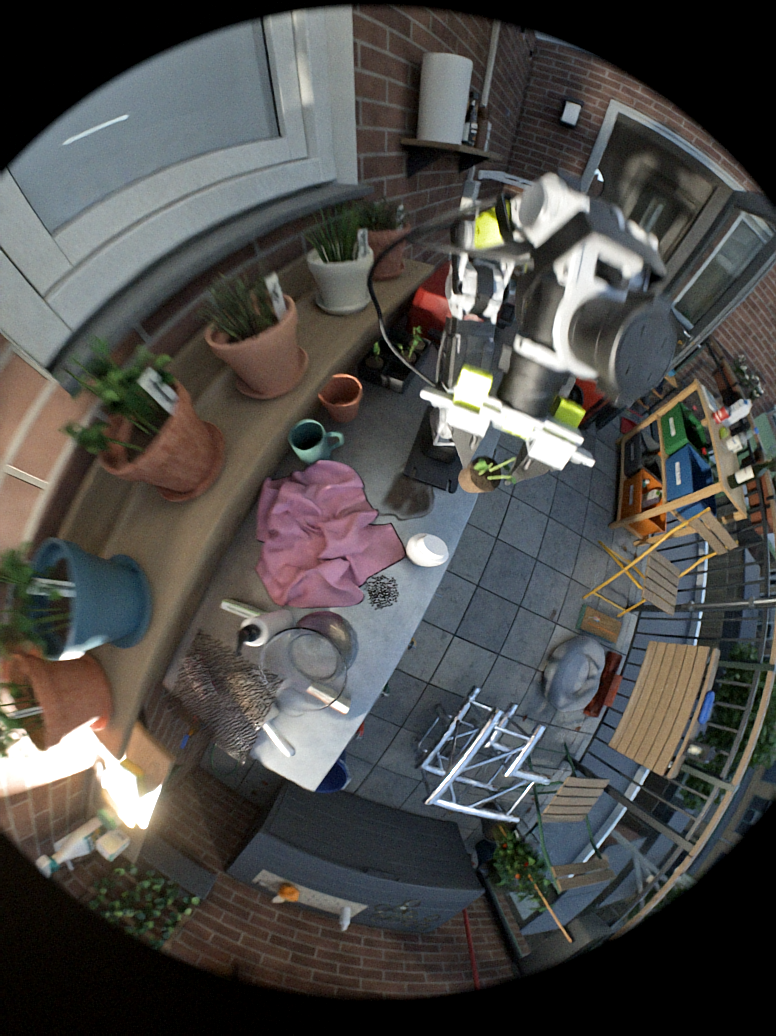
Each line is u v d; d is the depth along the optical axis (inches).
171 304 8.47
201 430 9.43
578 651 42.18
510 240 5.94
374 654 18.50
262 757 15.23
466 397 9.36
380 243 12.86
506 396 8.39
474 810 22.17
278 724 16.41
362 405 25.30
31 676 3.71
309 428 21.68
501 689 44.82
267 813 24.68
